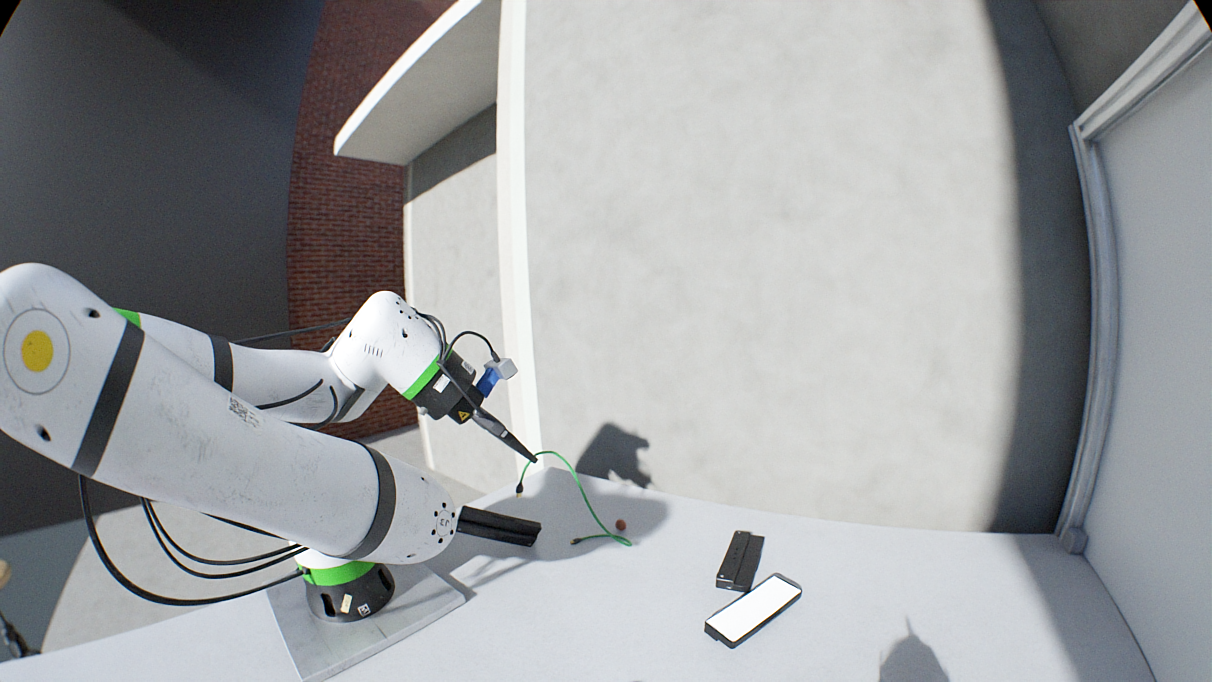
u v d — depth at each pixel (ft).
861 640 1.158
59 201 2.824
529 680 1.194
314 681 0.954
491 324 7.821
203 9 4.773
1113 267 0.866
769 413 2.673
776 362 2.602
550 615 1.600
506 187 3.954
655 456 3.294
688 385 3.032
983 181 1.560
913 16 1.503
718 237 2.725
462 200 7.997
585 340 3.575
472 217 7.832
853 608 1.361
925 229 1.870
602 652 1.355
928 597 1.254
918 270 1.943
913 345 2.025
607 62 3.009
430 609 1.520
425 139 8.217
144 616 2.442
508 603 1.681
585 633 1.475
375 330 1.490
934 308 1.912
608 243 3.291
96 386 0.283
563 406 3.847
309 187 10.928
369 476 1.006
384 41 12.033
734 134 2.509
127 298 5.359
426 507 1.223
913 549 1.644
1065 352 1.353
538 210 3.717
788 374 2.560
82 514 3.611
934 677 0.826
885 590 1.409
